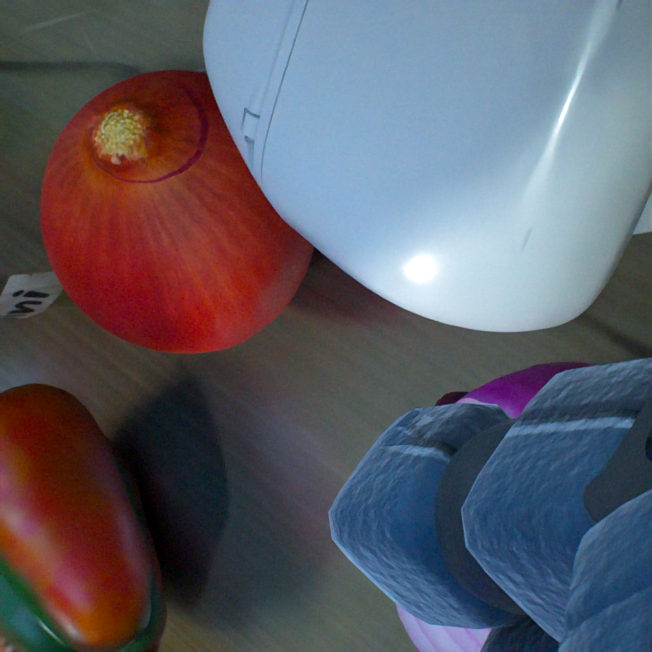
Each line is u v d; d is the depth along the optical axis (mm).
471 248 237
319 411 420
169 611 483
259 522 444
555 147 229
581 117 226
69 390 515
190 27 447
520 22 221
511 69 224
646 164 237
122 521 443
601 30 220
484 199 233
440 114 231
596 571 84
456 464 113
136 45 469
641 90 226
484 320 245
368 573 125
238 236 365
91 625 427
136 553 441
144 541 450
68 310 511
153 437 480
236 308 375
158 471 480
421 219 238
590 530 89
